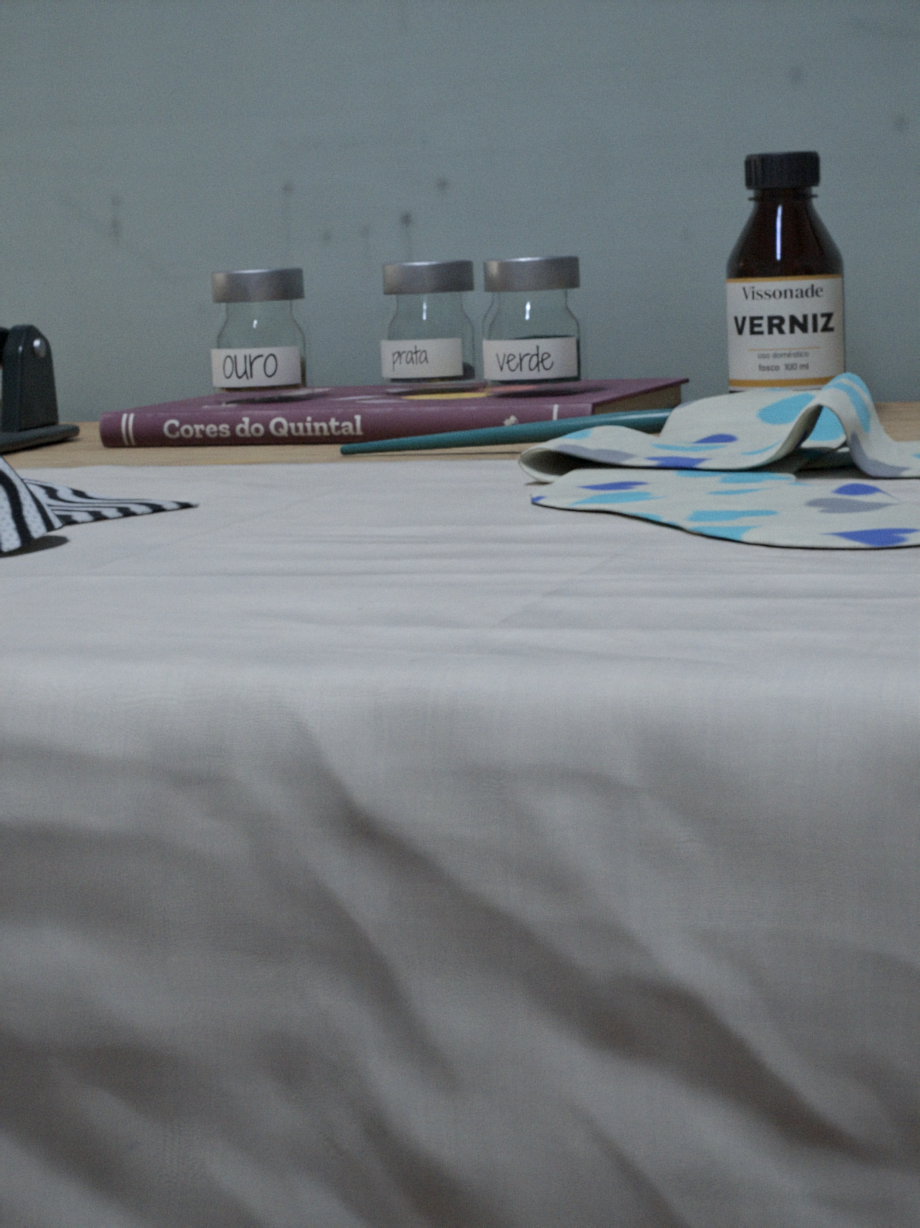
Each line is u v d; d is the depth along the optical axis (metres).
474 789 0.389
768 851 0.376
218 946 0.407
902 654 0.403
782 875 0.375
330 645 0.441
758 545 0.557
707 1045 0.383
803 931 0.376
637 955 0.384
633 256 1.062
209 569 0.559
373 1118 0.405
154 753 0.406
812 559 0.529
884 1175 0.378
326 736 0.397
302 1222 0.411
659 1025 0.385
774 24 1.027
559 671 0.394
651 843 0.381
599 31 1.050
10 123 1.141
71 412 1.155
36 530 0.610
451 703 0.392
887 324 1.033
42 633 0.473
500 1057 0.395
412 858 0.394
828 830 0.372
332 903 0.400
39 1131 0.423
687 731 0.379
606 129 1.056
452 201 1.082
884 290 1.031
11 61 1.135
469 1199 0.402
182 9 1.106
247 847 0.402
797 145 1.032
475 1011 0.395
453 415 0.909
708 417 0.804
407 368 0.980
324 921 0.401
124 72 1.119
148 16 1.111
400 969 0.399
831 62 1.023
